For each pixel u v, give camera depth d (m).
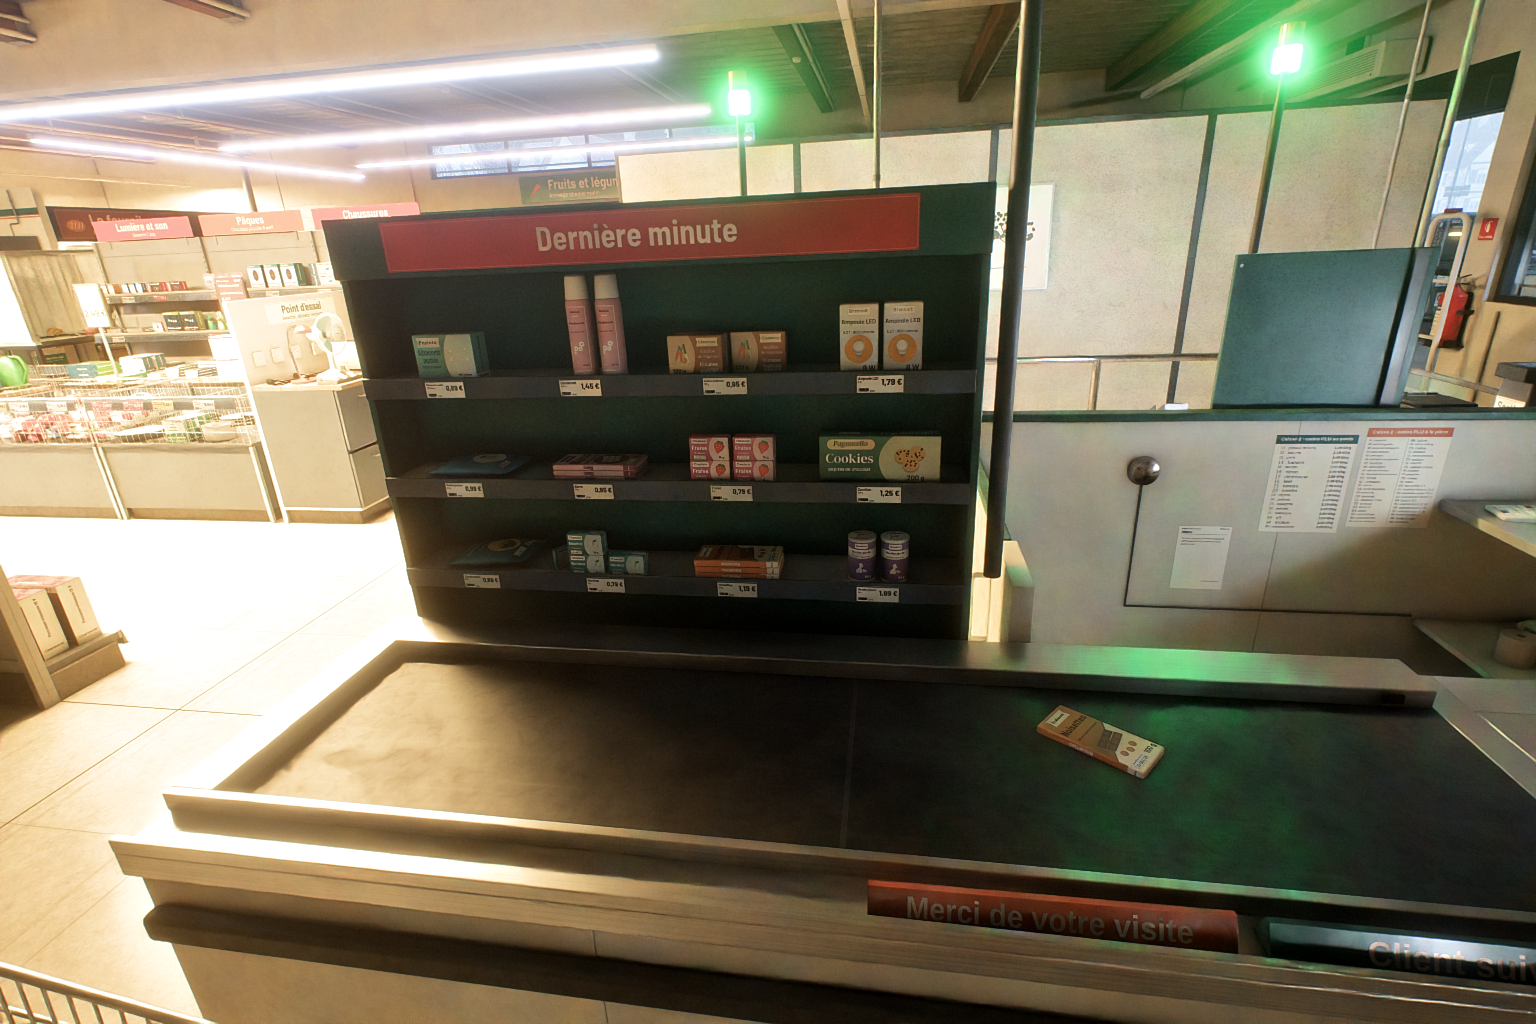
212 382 5.492
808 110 12.022
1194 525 2.257
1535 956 0.742
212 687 3.006
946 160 3.852
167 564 4.283
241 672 3.108
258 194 14.045
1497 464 2.062
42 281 9.022
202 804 1.058
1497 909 0.793
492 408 1.494
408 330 1.465
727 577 1.386
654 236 1.192
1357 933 0.769
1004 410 1.241
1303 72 7.864
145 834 1.030
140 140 11.694
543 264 1.238
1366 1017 0.754
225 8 5.902
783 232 1.158
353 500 4.705
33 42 6.506
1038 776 1.061
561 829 0.963
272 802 1.035
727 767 1.109
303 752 1.188
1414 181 3.557
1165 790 1.024
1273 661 1.254
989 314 4.080
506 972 0.924
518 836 0.977
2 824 2.308
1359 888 0.861
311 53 6.152
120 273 8.149
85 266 9.371
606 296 1.251
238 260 7.864
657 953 0.910
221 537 4.670
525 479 1.379
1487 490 2.089
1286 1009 0.767
